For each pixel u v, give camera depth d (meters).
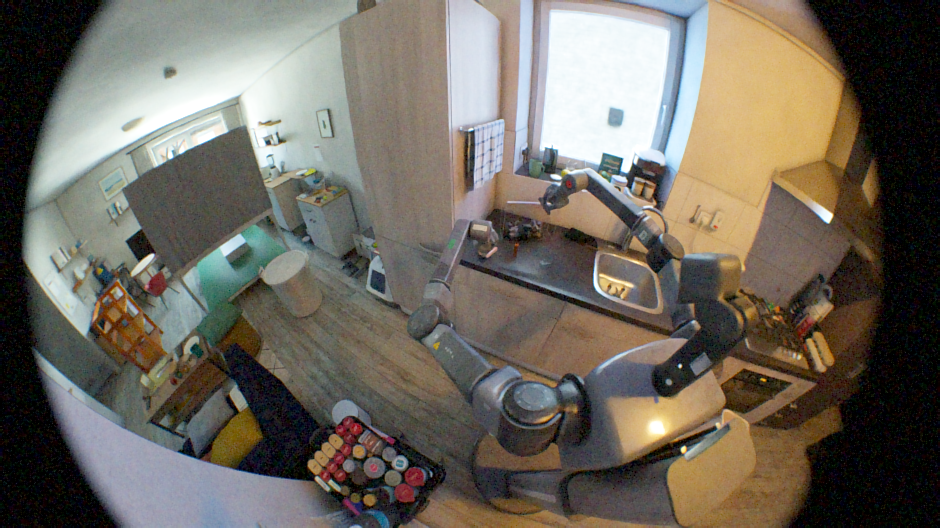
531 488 0.505
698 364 0.188
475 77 0.834
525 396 0.317
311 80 1.681
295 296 1.777
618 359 0.304
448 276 0.713
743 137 0.509
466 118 0.885
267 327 1.810
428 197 1.051
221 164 1.401
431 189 1.016
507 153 1.309
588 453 0.251
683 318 0.400
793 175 0.333
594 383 0.285
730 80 0.420
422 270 1.402
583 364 1.154
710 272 0.173
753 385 0.512
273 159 2.667
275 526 0.207
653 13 0.589
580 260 1.133
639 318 0.814
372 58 0.749
